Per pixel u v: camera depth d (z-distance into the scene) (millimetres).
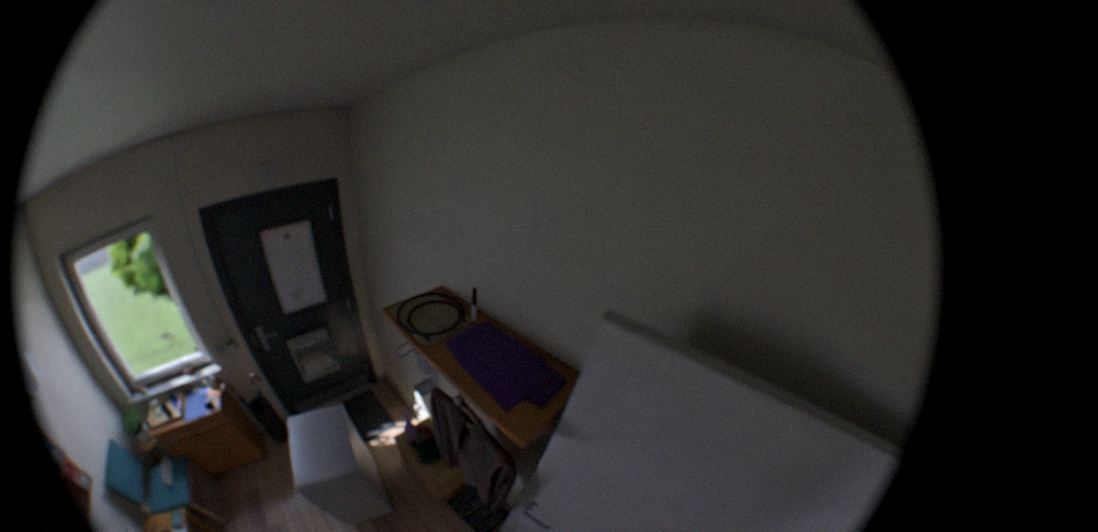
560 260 687
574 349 726
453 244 1030
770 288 309
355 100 1373
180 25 149
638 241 514
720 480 284
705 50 270
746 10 149
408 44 604
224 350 1397
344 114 1540
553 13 396
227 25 238
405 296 1545
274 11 269
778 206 270
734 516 243
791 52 141
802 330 256
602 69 440
